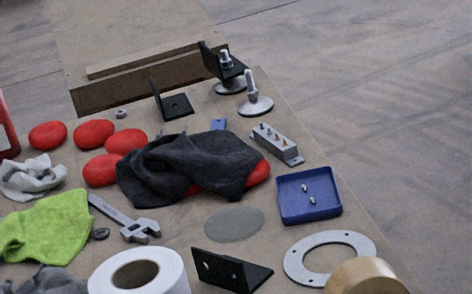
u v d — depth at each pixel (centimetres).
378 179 344.0
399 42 431.0
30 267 195.0
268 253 182.7
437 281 292.0
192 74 299.1
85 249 196.4
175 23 319.0
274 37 462.5
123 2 344.9
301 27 465.7
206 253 174.6
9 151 233.9
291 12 483.2
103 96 295.7
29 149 237.8
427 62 409.9
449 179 335.1
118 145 222.1
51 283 185.6
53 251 196.7
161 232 195.9
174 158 203.8
